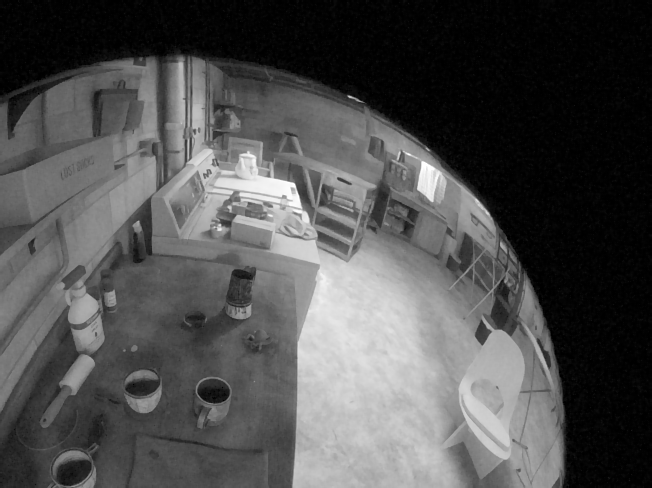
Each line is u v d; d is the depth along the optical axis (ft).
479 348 7.865
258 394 2.857
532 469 5.443
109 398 2.786
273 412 2.765
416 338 7.623
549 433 6.186
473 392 6.747
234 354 3.088
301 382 6.600
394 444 5.888
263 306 3.476
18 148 1.486
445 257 11.323
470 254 10.054
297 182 12.581
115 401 2.786
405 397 6.502
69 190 1.412
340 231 9.186
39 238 2.354
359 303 8.191
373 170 9.989
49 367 3.022
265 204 4.787
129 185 3.659
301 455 5.774
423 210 9.505
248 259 4.020
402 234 11.689
